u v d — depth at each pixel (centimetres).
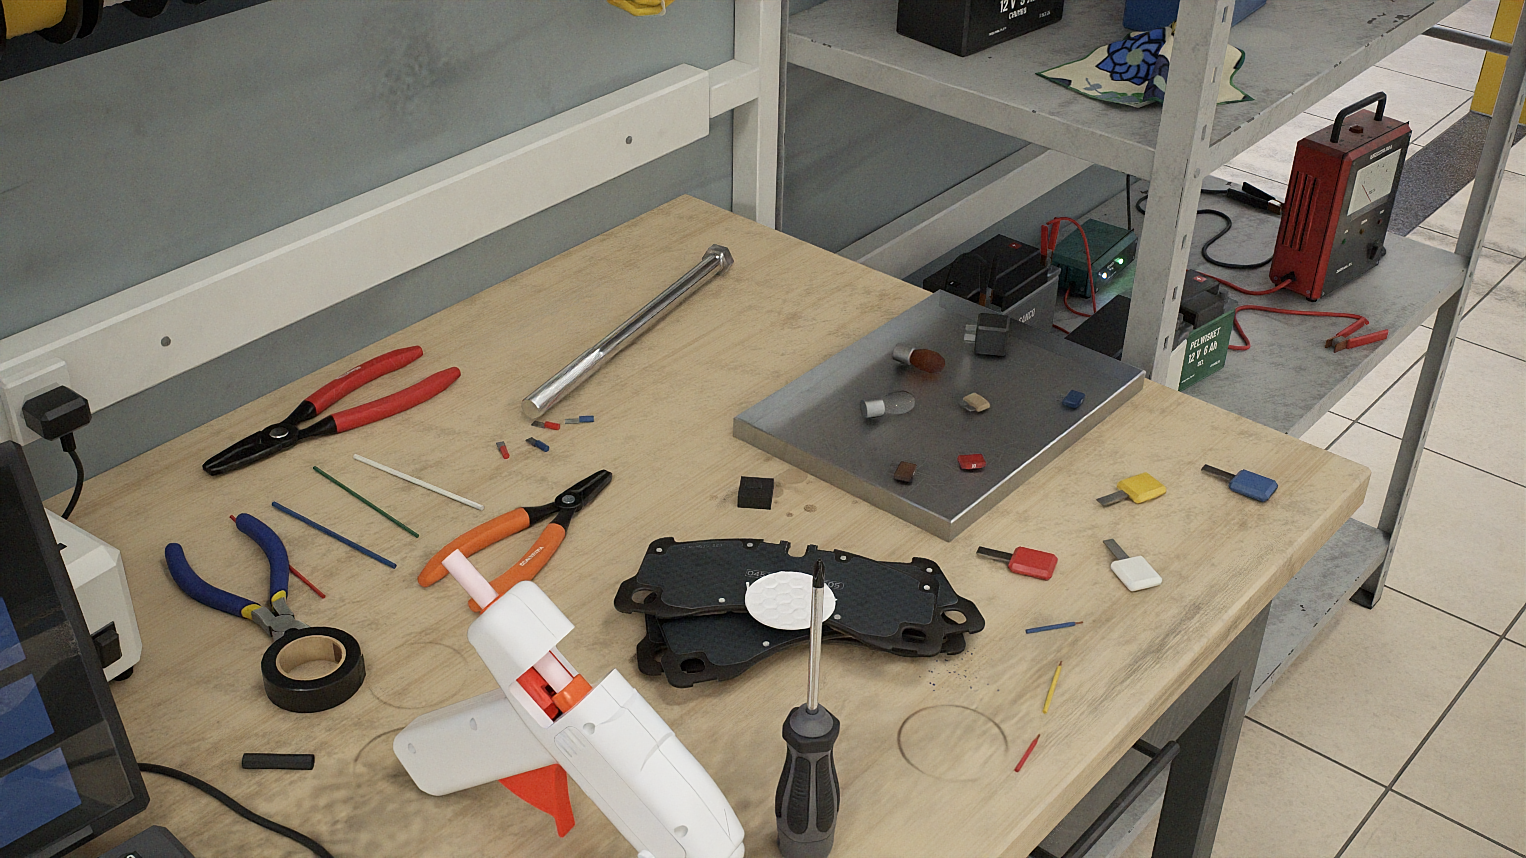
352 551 116.8
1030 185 212.3
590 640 109.6
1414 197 374.4
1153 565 117.3
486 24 136.9
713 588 109.7
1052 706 105.3
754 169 167.2
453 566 88.1
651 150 153.2
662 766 86.8
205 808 97.0
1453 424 298.5
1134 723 105.8
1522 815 221.4
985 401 132.7
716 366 137.9
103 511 120.1
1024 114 148.7
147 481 123.2
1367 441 293.5
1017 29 161.6
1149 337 149.7
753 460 126.9
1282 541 119.8
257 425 129.5
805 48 162.0
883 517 121.3
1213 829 148.4
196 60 117.6
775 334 142.4
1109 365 137.2
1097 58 156.9
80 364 115.5
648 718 87.3
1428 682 242.4
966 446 128.6
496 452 127.1
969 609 110.0
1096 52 157.5
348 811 96.9
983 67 156.1
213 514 120.0
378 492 122.6
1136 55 154.2
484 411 131.7
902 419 131.6
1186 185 141.1
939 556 117.6
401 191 133.6
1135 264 222.5
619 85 151.9
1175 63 136.8
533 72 143.0
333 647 106.6
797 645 107.7
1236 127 145.8
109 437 123.8
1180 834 147.4
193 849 94.4
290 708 103.4
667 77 154.1
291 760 99.1
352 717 103.3
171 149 118.7
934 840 96.0
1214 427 131.8
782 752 101.5
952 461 126.9
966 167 205.3
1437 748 231.3
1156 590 115.0
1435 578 262.3
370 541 117.8
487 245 146.6
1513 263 349.3
